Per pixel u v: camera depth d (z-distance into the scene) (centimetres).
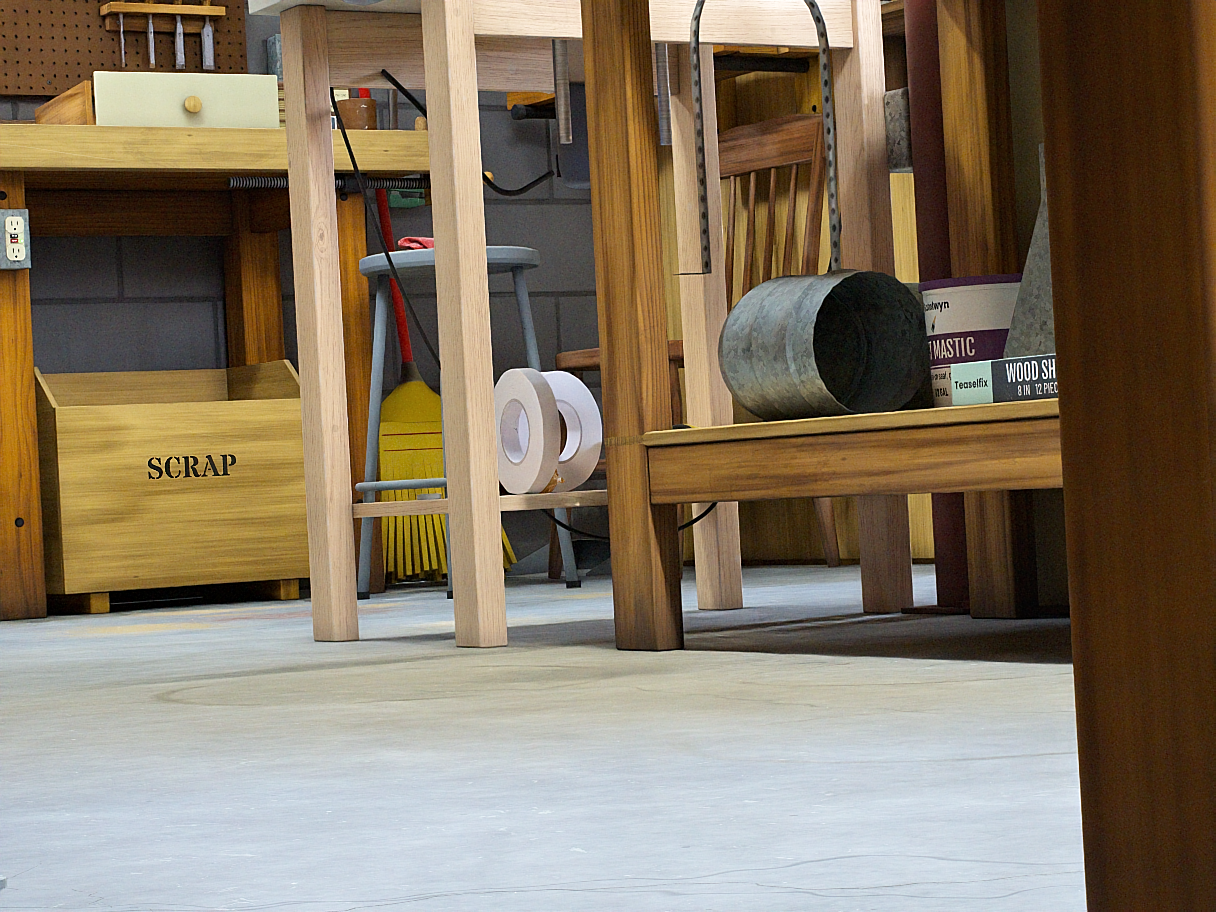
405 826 165.0
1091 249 48.7
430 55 351.9
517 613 440.1
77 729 252.9
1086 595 49.1
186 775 203.8
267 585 561.6
